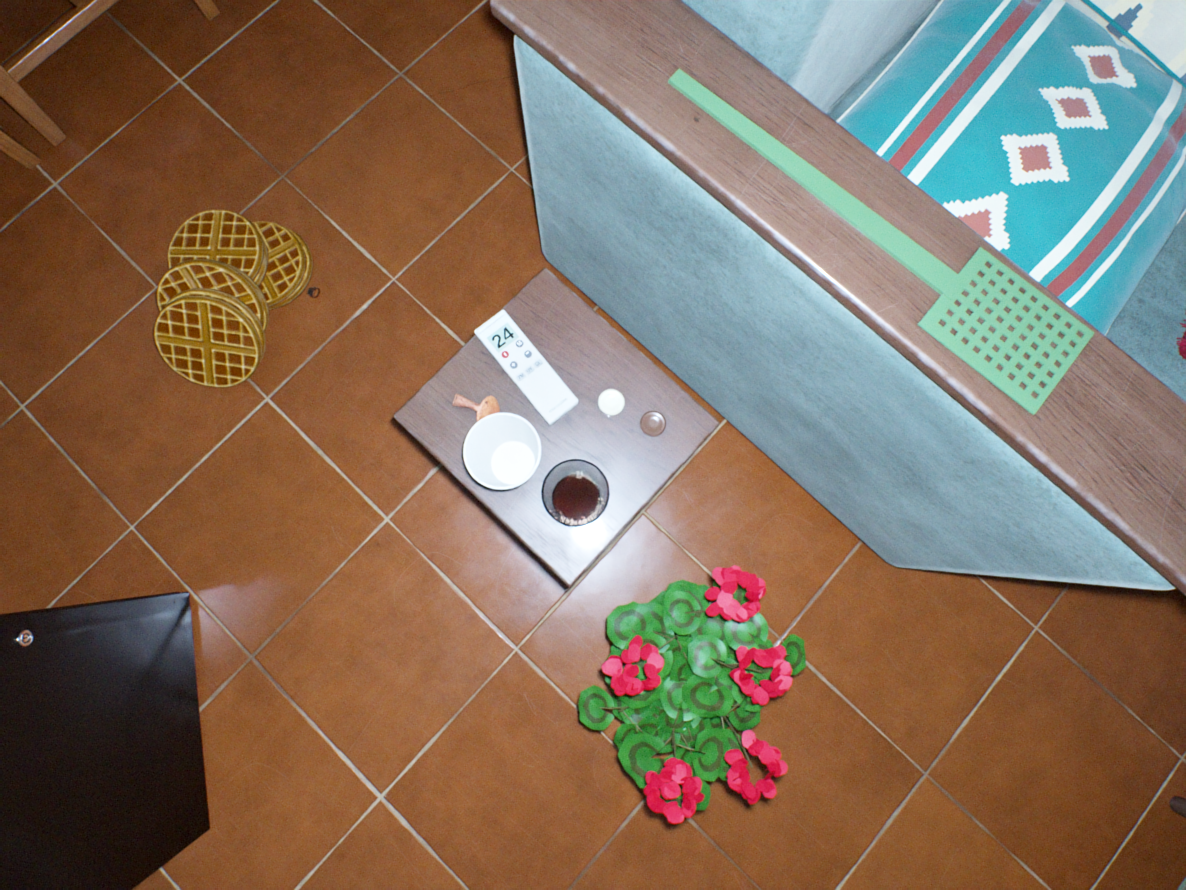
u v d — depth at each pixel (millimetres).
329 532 1121
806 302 620
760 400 907
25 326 1185
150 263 1212
